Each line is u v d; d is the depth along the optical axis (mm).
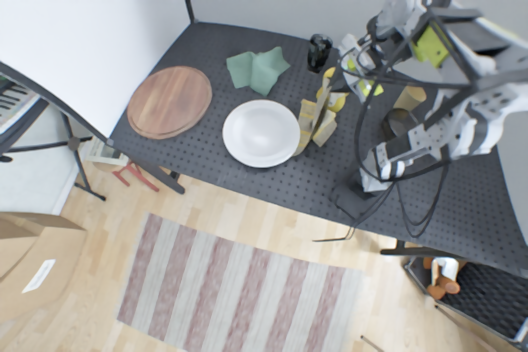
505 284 948
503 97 186
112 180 1442
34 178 1125
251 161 620
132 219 1345
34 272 968
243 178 632
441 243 548
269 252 1279
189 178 1450
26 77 368
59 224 1113
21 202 1093
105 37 515
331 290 1186
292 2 700
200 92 725
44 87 397
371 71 292
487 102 197
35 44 379
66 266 1138
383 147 435
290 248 1291
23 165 1055
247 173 638
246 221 1352
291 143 639
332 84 492
